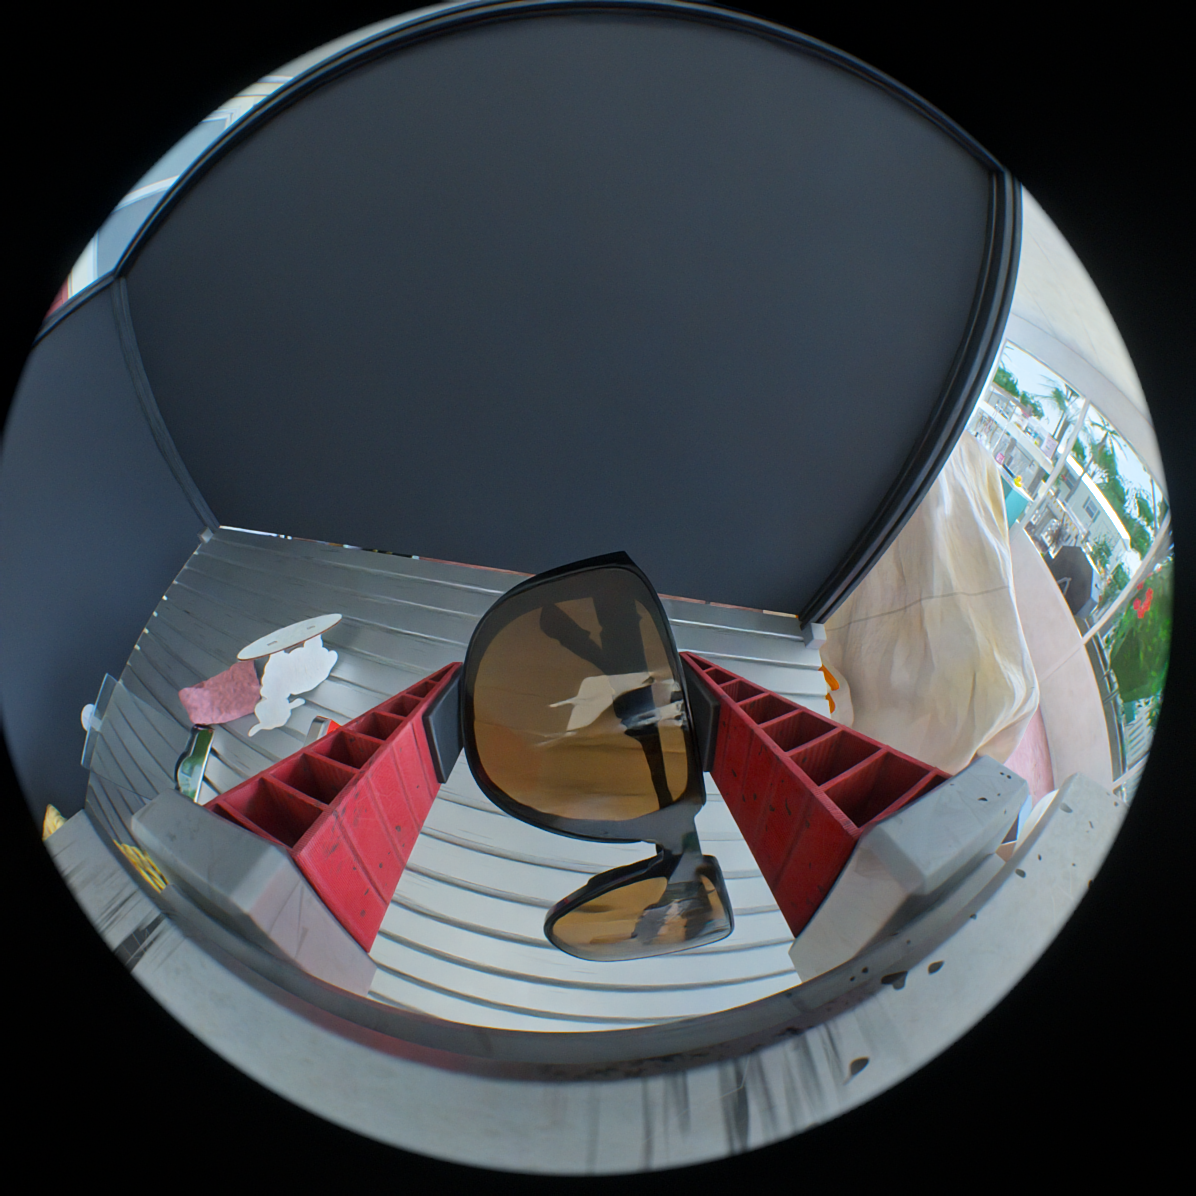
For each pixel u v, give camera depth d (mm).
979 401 1704
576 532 451
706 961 212
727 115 82
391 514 476
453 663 97
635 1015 172
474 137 120
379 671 413
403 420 353
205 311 203
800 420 282
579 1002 185
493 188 163
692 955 220
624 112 99
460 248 207
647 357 272
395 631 461
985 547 703
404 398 331
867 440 274
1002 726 541
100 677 236
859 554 360
